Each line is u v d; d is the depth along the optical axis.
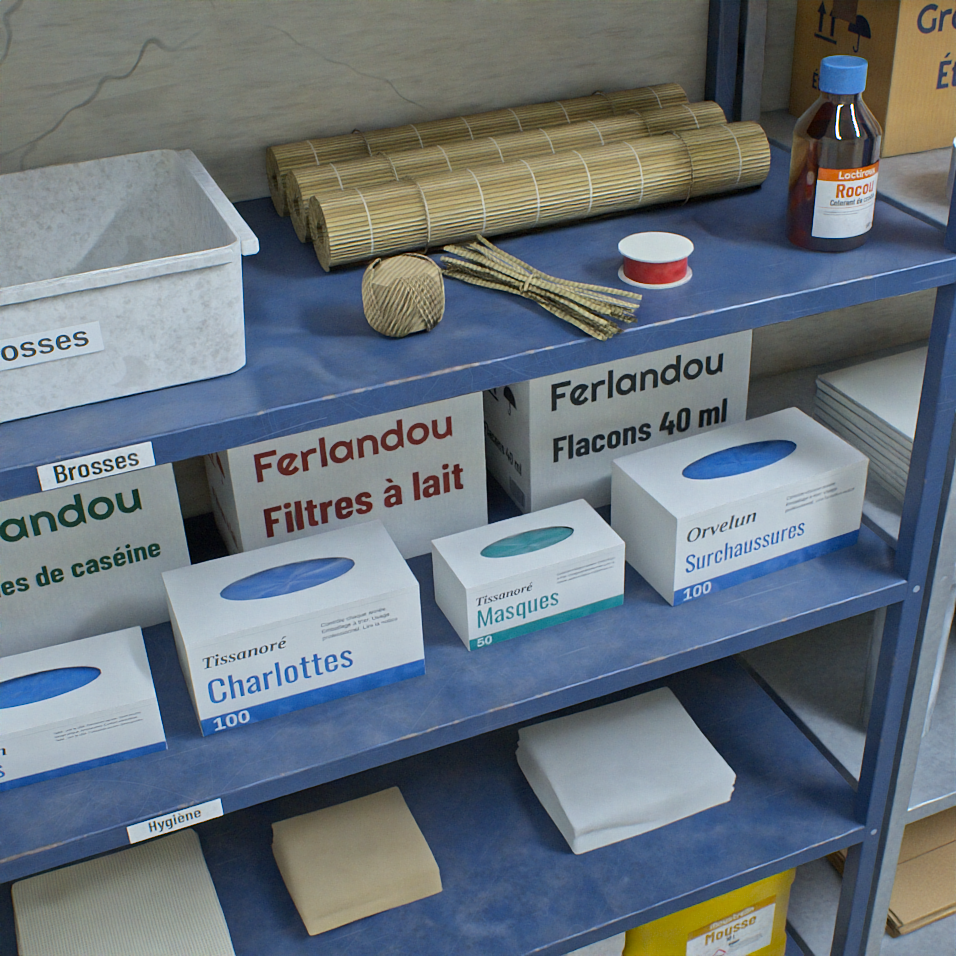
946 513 1.501
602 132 1.466
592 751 1.800
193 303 1.105
